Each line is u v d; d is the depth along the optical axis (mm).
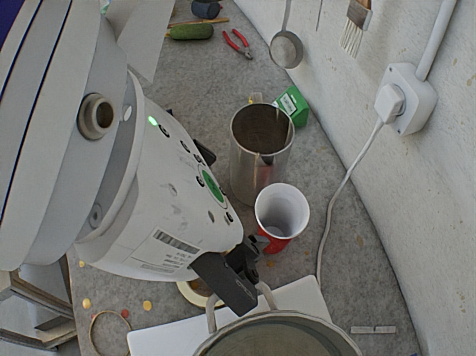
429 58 247
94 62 61
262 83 682
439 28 211
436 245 319
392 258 440
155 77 697
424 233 346
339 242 471
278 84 681
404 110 295
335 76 503
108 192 89
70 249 453
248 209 505
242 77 693
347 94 482
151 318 401
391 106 289
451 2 177
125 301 413
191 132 596
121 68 72
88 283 423
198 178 139
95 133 62
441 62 244
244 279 156
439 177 299
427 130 306
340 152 561
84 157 61
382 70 367
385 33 330
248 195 478
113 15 75
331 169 551
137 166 92
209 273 139
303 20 548
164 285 432
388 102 292
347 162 543
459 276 267
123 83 72
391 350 359
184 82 683
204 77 692
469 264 246
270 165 398
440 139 284
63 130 51
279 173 437
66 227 64
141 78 697
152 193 95
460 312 258
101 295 414
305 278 381
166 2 69
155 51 82
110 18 77
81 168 61
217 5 816
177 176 118
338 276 439
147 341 328
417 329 366
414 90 266
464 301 251
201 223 119
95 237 94
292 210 427
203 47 767
